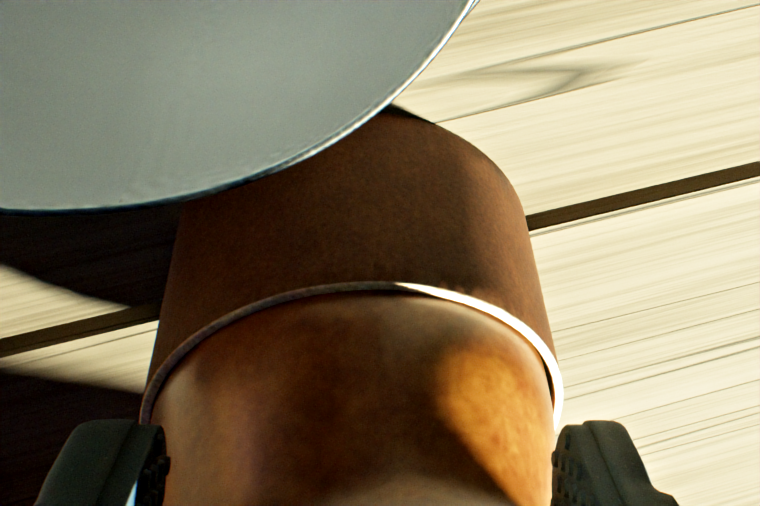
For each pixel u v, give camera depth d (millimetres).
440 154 198
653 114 222
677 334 284
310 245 163
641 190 246
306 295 156
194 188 89
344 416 141
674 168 236
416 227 174
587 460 128
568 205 244
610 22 201
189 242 181
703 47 212
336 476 134
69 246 203
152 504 113
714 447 337
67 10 108
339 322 152
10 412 233
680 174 238
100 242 205
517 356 171
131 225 204
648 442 323
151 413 166
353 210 172
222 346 153
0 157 87
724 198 248
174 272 180
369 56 99
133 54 106
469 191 195
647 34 205
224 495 135
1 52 97
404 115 203
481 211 193
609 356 283
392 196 178
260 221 171
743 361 304
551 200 232
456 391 152
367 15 107
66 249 204
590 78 209
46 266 205
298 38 110
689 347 291
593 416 303
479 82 202
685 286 269
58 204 85
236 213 176
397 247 167
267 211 173
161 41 110
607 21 200
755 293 281
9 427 236
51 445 245
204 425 144
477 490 142
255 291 156
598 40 203
